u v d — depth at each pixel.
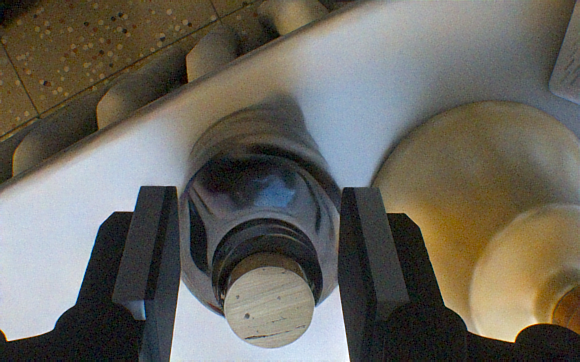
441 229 0.196
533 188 0.183
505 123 0.210
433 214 0.201
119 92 0.415
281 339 0.121
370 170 0.220
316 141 0.217
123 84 0.438
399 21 0.210
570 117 0.221
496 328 0.175
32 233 0.217
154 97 0.474
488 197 0.187
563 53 0.206
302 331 0.121
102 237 0.129
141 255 0.118
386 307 0.111
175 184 0.217
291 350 0.232
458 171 0.202
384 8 0.209
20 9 0.986
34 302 0.222
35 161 0.401
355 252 0.124
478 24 0.212
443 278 0.193
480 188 0.192
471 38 0.213
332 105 0.215
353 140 0.218
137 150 0.213
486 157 0.201
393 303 0.110
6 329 0.224
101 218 0.217
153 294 0.109
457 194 0.197
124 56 1.014
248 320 0.120
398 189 0.212
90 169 0.214
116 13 0.999
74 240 0.218
